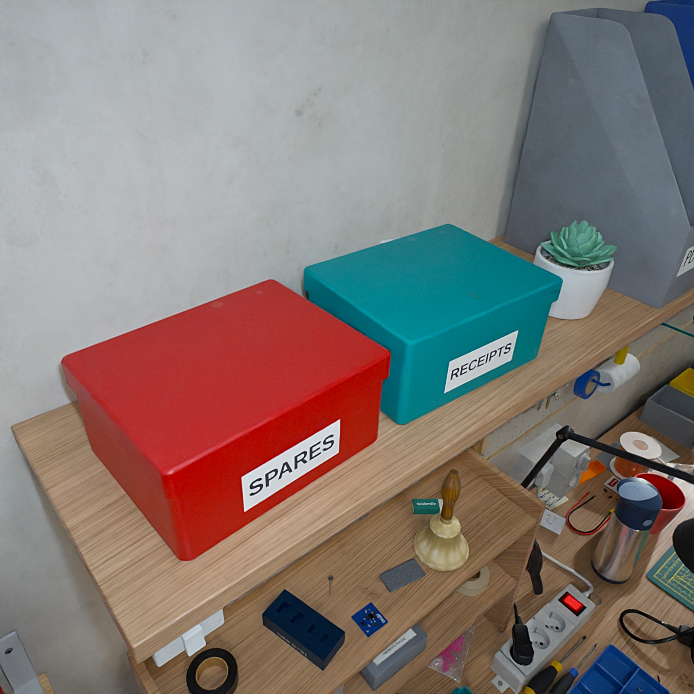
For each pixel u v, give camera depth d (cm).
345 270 57.2
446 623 98.5
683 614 119.0
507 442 119.5
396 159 67.2
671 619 118.0
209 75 49.3
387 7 57.2
